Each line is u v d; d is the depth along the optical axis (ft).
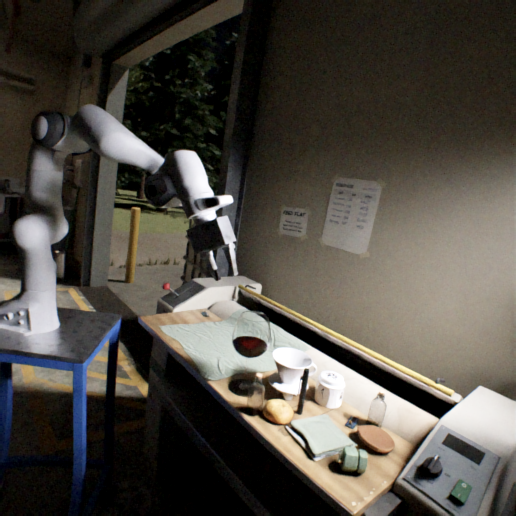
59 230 3.702
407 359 4.125
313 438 2.589
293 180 5.540
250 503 3.082
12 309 3.546
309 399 3.183
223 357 3.690
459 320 3.693
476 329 3.562
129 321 11.423
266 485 3.316
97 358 8.870
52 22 14.269
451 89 3.732
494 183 3.434
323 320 5.069
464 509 2.052
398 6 4.170
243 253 6.518
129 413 7.019
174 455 5.340
